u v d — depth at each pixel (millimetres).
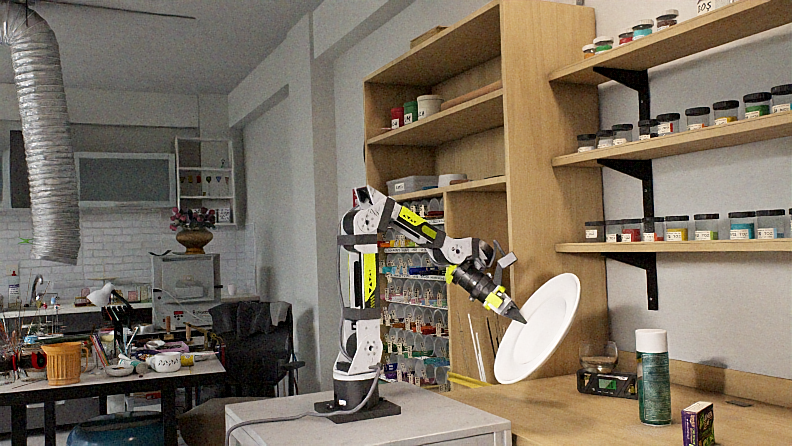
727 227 1671
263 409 1524
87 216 5709
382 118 2824
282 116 4999
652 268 1866
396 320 2685
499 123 2406
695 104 1748
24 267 5502
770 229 1411
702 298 1741
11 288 5315
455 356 2208
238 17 4053
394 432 1299
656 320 1876
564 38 1998
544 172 1949
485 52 2425
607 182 2033
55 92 3621
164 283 4732
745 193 1626
